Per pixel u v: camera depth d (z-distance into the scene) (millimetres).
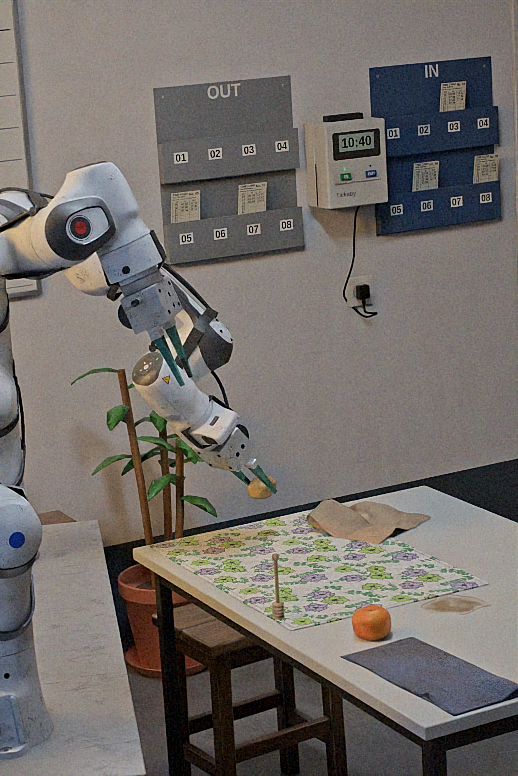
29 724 2675
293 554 3345
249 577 3235
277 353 5139
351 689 2756
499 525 3447
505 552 3293
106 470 4953
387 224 5200
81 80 4725
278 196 5050
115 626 3145
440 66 5222
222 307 5032
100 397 4907
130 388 4666
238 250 4992
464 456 5504
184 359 2838
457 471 5501
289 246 5064
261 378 5129
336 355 5231
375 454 5352
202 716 4003
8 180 4667
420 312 5340
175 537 4739
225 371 5071
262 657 3833
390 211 5198
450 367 5423
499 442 5556
